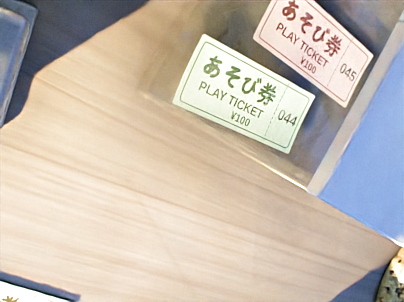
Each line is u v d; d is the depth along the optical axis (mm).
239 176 301
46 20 222
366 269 391
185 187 285
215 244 308
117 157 259
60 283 264
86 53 235
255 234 321
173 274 299
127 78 249
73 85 237
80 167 251
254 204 313
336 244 363
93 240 266
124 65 246
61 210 253
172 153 274
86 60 236
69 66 233
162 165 273
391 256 403
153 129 264
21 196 240
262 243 327
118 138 256
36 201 245
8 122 227
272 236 329
